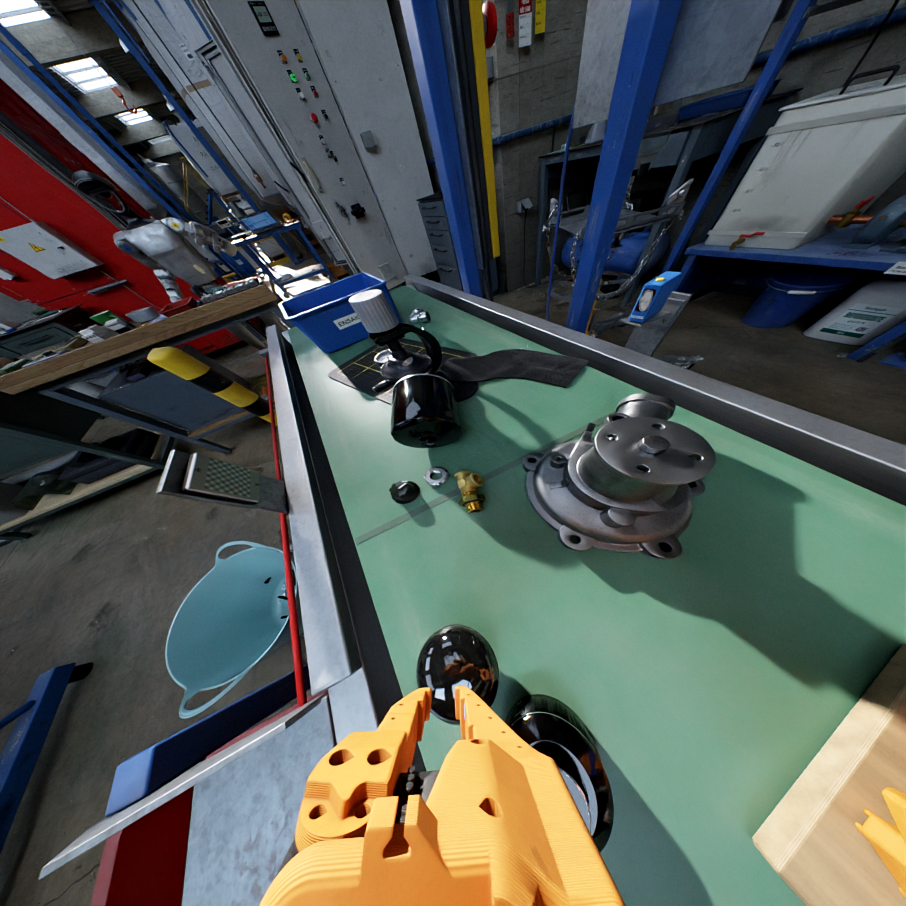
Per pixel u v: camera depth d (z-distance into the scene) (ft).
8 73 9.070
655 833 0.360
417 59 1.245
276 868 0.412
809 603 0.475
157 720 2.486
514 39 3.867
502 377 1.103
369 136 5.503
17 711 2.454
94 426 7.402
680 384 0.843
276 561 2.933
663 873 0.340
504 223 5.932
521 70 4.148
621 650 0.486
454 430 0.799
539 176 5.467
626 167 1.237
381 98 5.278
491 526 0.695
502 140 4.632
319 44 4.526
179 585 3.409
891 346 3.540
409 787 0.191
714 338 4.389
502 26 3.726
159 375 3.626
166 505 4.509
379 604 0.626
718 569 0.535
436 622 0.578
